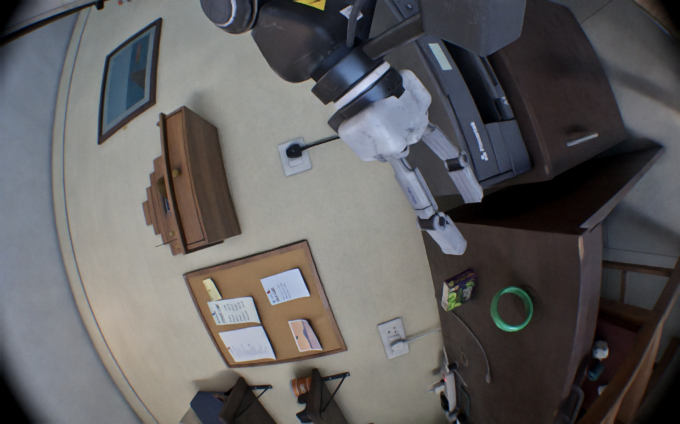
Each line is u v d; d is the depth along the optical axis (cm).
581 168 44.9
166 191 52.5
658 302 15.0
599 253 18.3
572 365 14.9
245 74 73.0
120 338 69.2
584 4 26.3
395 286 74.4
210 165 62.0
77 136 68.7
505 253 29.9
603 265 40.4
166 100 71.6
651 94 19.9
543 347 20.7
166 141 49.9
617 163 30.4
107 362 68.1
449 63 30.8
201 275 71.0
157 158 70.3
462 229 43.2
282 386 72.6
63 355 45.2
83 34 67.6
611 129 29.9
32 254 47.2
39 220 55.5
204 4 7.1
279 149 72.5
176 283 71.4
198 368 71.2
